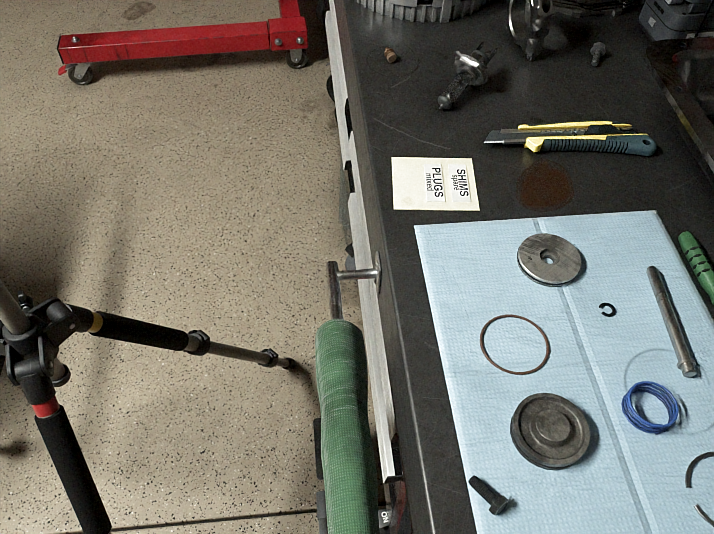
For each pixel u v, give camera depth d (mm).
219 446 1344
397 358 518
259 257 1656
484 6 796
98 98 2041
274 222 1731
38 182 1808
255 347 1492
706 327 510
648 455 445
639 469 438
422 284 532
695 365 489
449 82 701
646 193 602
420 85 697
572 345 498
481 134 649
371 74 708
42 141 1913
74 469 798
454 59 728
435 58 728
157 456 1329
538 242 551
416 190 598
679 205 593
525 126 639
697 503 425
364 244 973
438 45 744
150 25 2298
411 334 502
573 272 532
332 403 517
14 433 1354
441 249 555
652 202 595
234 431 1365
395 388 545
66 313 786
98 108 2011
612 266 547
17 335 745
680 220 581
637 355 494
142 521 1249
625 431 455
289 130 1962
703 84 664
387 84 697
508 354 492
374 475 495
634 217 582
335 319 558
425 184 603
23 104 2016
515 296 526
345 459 483
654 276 530
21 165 1849
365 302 1074
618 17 787
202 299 1572
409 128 653
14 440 1344
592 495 427
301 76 2129
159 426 1369
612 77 712
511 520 416
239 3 2397
